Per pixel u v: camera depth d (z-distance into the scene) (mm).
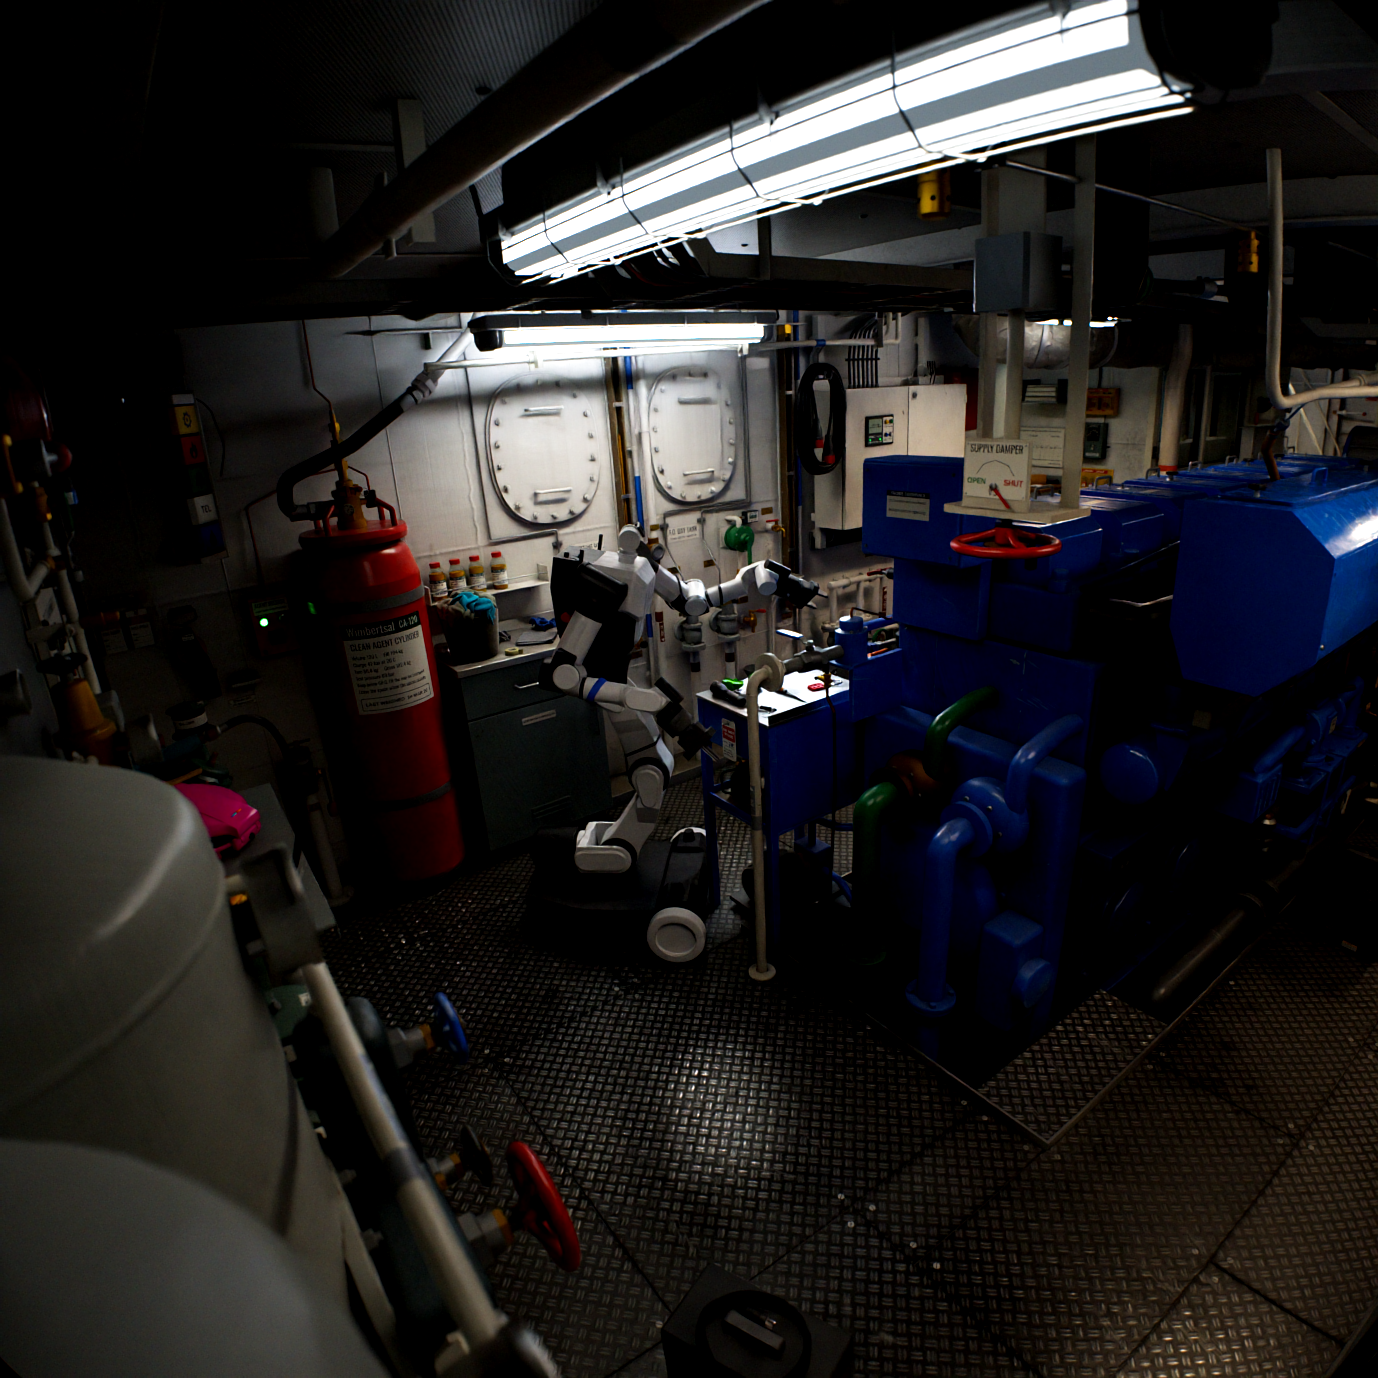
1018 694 2311
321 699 3209
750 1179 1952
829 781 2697
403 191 945
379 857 3170
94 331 1485
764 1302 1381
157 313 1358
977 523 2134
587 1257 1775
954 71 635
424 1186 482
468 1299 409
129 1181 262
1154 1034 2274
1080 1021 2358
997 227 1379
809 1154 2009
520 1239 1824
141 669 2803
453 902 3167
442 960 2833
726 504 4088
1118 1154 1912
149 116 962
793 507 4260
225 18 737
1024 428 7297
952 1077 2177
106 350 2375
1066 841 2179
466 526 3361
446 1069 2350
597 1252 1786
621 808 3807
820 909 2932
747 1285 1415
